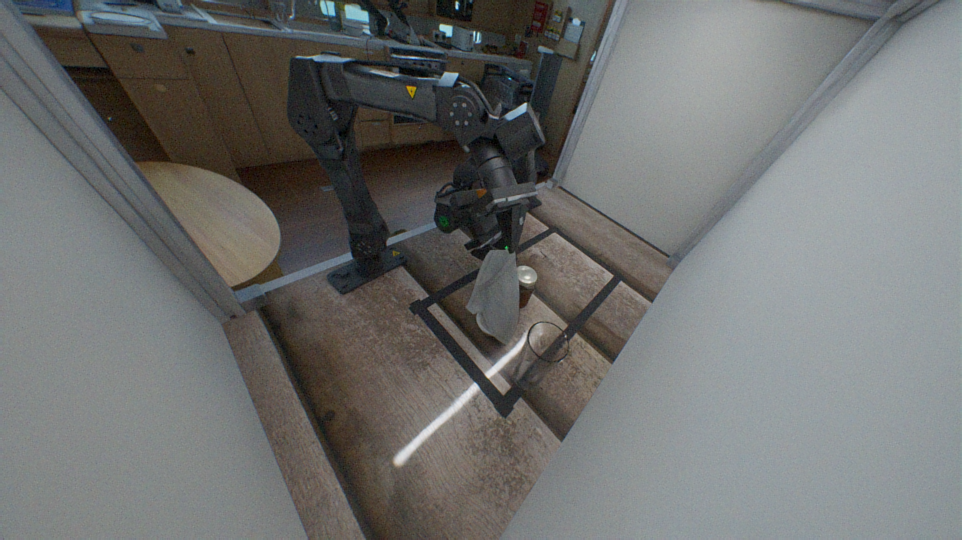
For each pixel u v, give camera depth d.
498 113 0.420
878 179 0.200
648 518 0.153
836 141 0.367
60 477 0.128
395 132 2.671
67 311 0.186
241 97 1.812
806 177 0.369
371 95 0.403
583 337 0.709
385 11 2.449
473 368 0.583
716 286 0.370
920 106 0.225
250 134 1.954
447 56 2.584
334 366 0.524
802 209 0.294
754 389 0.153
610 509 0.195
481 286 0.601
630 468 0.213
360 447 0.446
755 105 0.773
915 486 0.071
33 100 0.265
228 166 1.750
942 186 0.140
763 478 0.110
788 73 0.710
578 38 2.989
